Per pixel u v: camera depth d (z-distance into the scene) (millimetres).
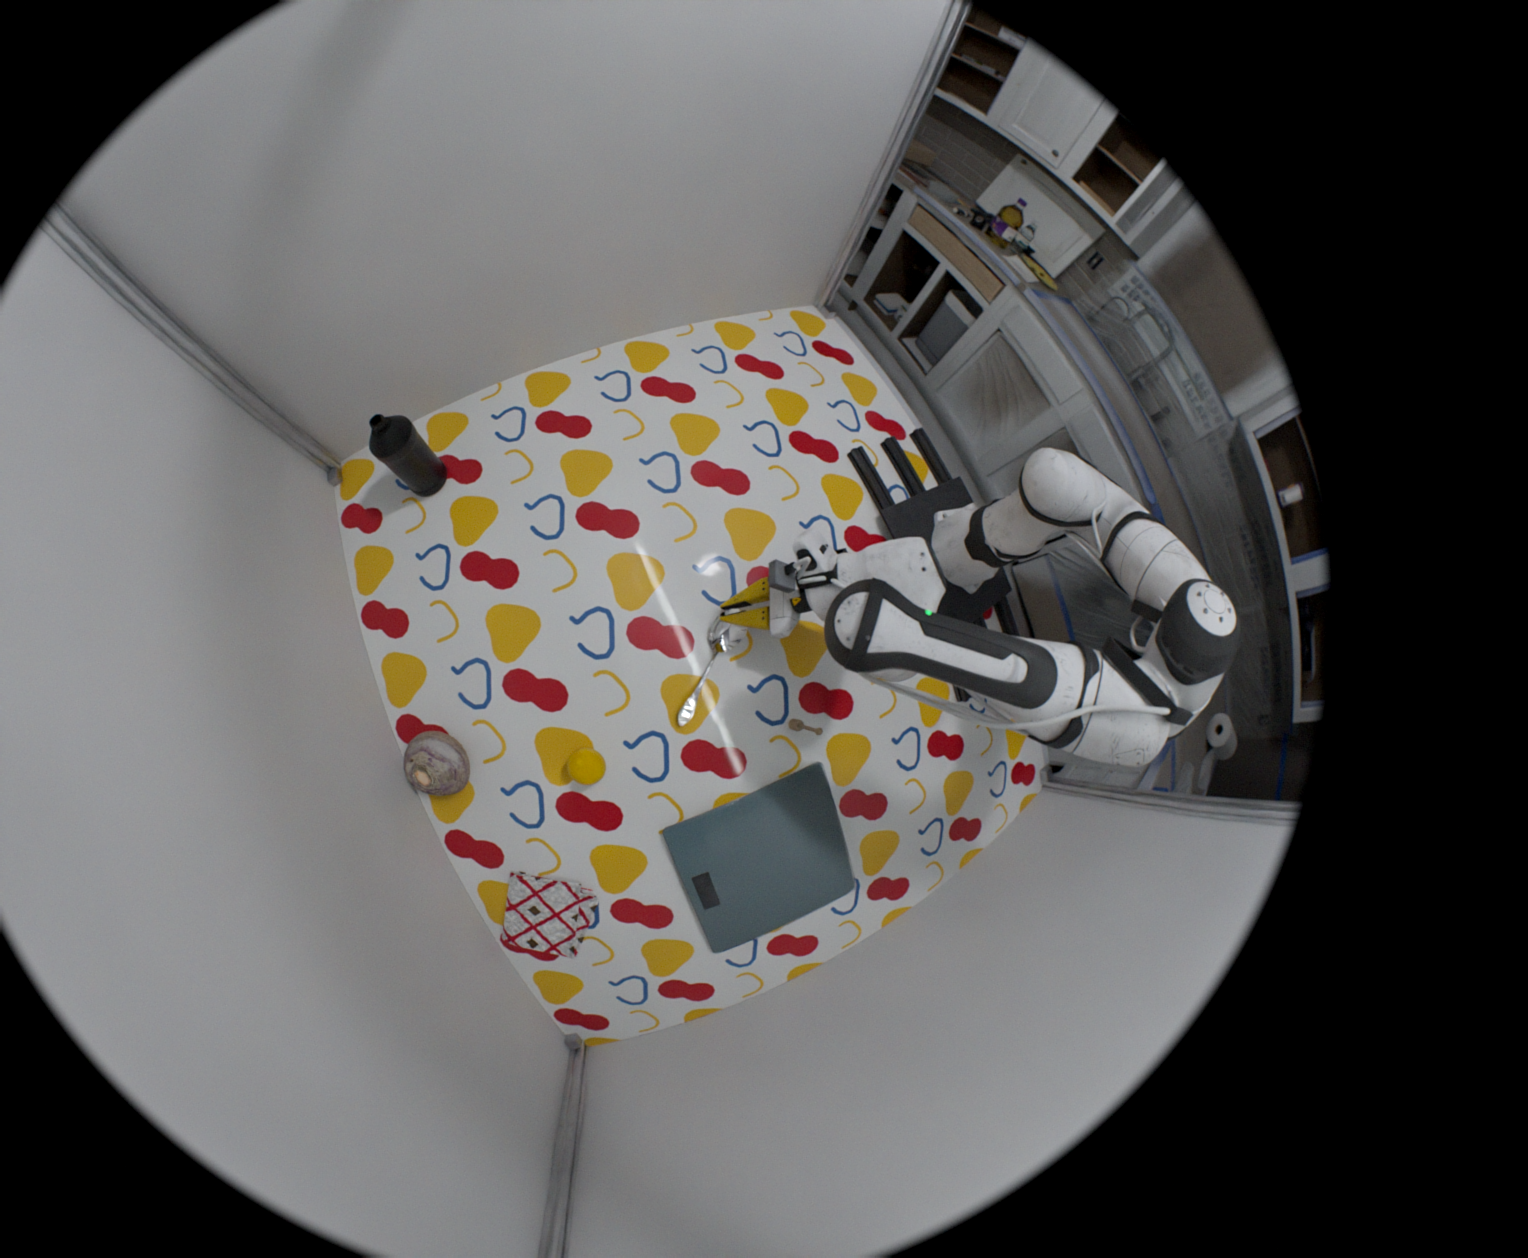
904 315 1387
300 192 222
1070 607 1126
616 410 774
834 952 594
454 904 562
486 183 349
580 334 744
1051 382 851
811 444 767
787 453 762
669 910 620
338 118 154
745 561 724
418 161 271
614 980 590
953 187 862
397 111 185
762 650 698
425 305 518
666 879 631
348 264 371
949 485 722
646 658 695
